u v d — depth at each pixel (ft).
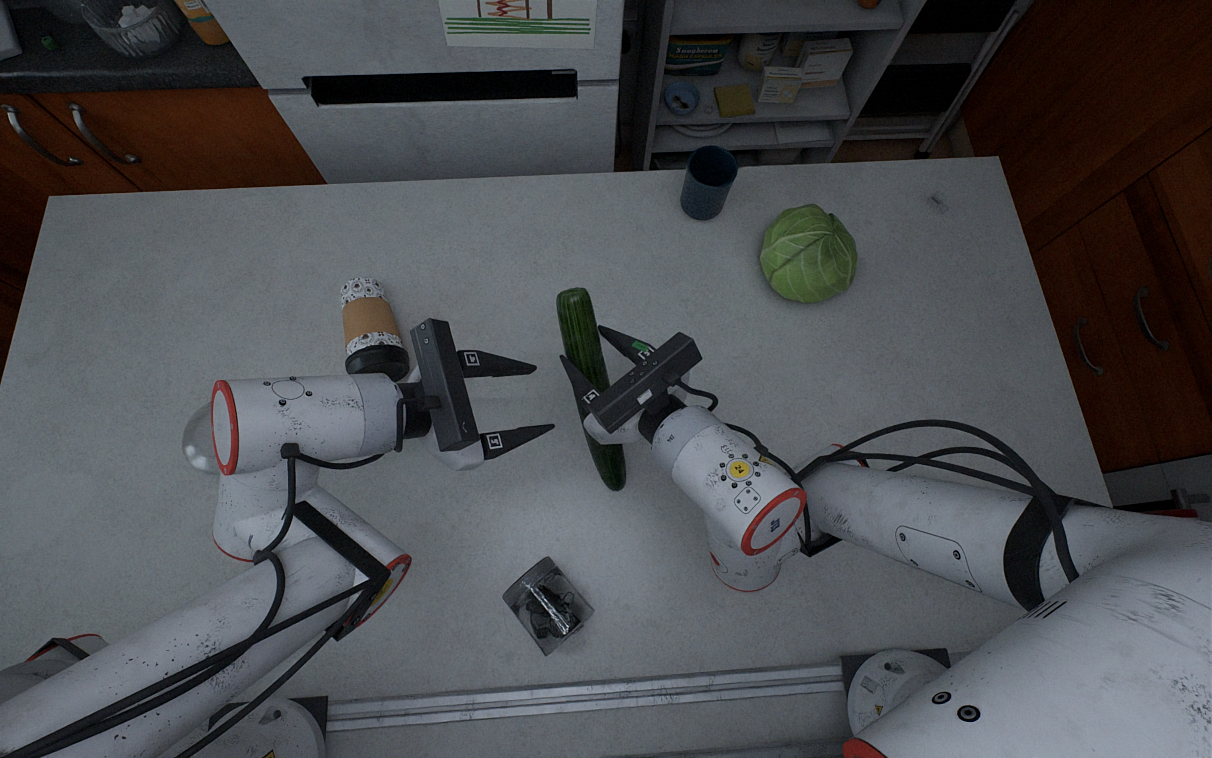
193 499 2.723
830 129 5.365
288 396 1.591
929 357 3.020
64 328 2.966
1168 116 3.973
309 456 1.625
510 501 2.751
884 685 2.281
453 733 2.454
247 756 1.973
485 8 2.556
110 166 3.669
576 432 2.859
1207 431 3.821
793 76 4.784
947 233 3.249
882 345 3.035
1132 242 4.272
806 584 2.667
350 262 3.115
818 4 4.182
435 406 1.724
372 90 3.115
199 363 2.925
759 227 3.235
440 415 1.746
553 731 2.465
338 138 3.256
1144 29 4.109
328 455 1.688
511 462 2.807
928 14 4.935
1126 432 4.390
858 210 3.282
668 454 1.901
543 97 3.096
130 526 2.680
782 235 2.798
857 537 1.740
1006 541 1.208
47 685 1.073
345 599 1.621
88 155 3.566
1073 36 4.684
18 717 0.999
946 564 1.378
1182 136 3.889
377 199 3.236
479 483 2.774
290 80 2.865
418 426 1.881
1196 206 3.823
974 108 5.861
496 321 3.029
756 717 2.497
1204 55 3.732
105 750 1.049
